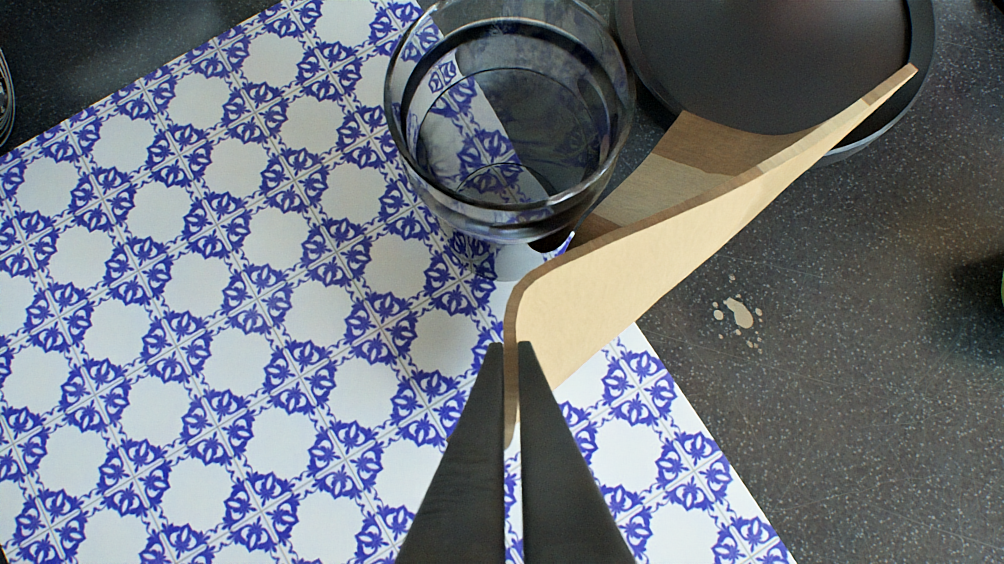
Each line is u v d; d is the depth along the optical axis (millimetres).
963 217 373
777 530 338
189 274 372
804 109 372
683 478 344
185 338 364
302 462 348
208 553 339
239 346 363
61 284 372
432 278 369
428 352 360
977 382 353
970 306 362
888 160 382
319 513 343
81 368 361
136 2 412
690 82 377
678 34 384
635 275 241
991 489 340
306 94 395
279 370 359
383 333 363
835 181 379
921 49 376
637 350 359
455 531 151
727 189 223
